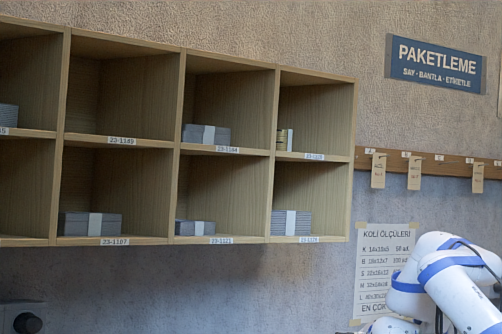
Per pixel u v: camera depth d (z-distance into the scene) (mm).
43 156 1336
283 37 1925
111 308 1635
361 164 2085
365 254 2125
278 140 1736
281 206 1872
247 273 1865
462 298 1566
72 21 1568
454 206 2373
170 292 1727
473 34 2420
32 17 1515
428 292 1623
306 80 1771
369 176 2131
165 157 1482
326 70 2021
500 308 2406
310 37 1983
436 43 2305
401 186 2216
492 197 2499
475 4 2424
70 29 1334
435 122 2308
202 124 1732
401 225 2218
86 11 1587
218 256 1810
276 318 1926
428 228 2296
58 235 1400
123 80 1560
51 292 1549
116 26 1631
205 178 1718
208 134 1578
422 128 2271
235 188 1668
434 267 1612
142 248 1680
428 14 2280
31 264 1522
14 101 1391
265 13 1887
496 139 2507
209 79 1729
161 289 1712
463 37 2388
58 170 1324
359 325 2114
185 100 1737
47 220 1320
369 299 2138
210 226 1603
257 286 1885
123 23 1642
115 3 1629
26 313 1452
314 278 2005
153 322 1701
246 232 1644
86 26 1588
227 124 1692
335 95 1805
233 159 1676
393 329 1798
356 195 2099
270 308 1913
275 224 1701
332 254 2045
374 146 2142
